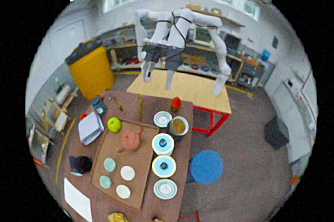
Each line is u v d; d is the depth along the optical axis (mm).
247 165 894
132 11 1329
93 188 231
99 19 1281
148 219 190
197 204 659
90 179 248
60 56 788
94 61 1134
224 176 859
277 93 1491
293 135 682
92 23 1270
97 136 423
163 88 905
